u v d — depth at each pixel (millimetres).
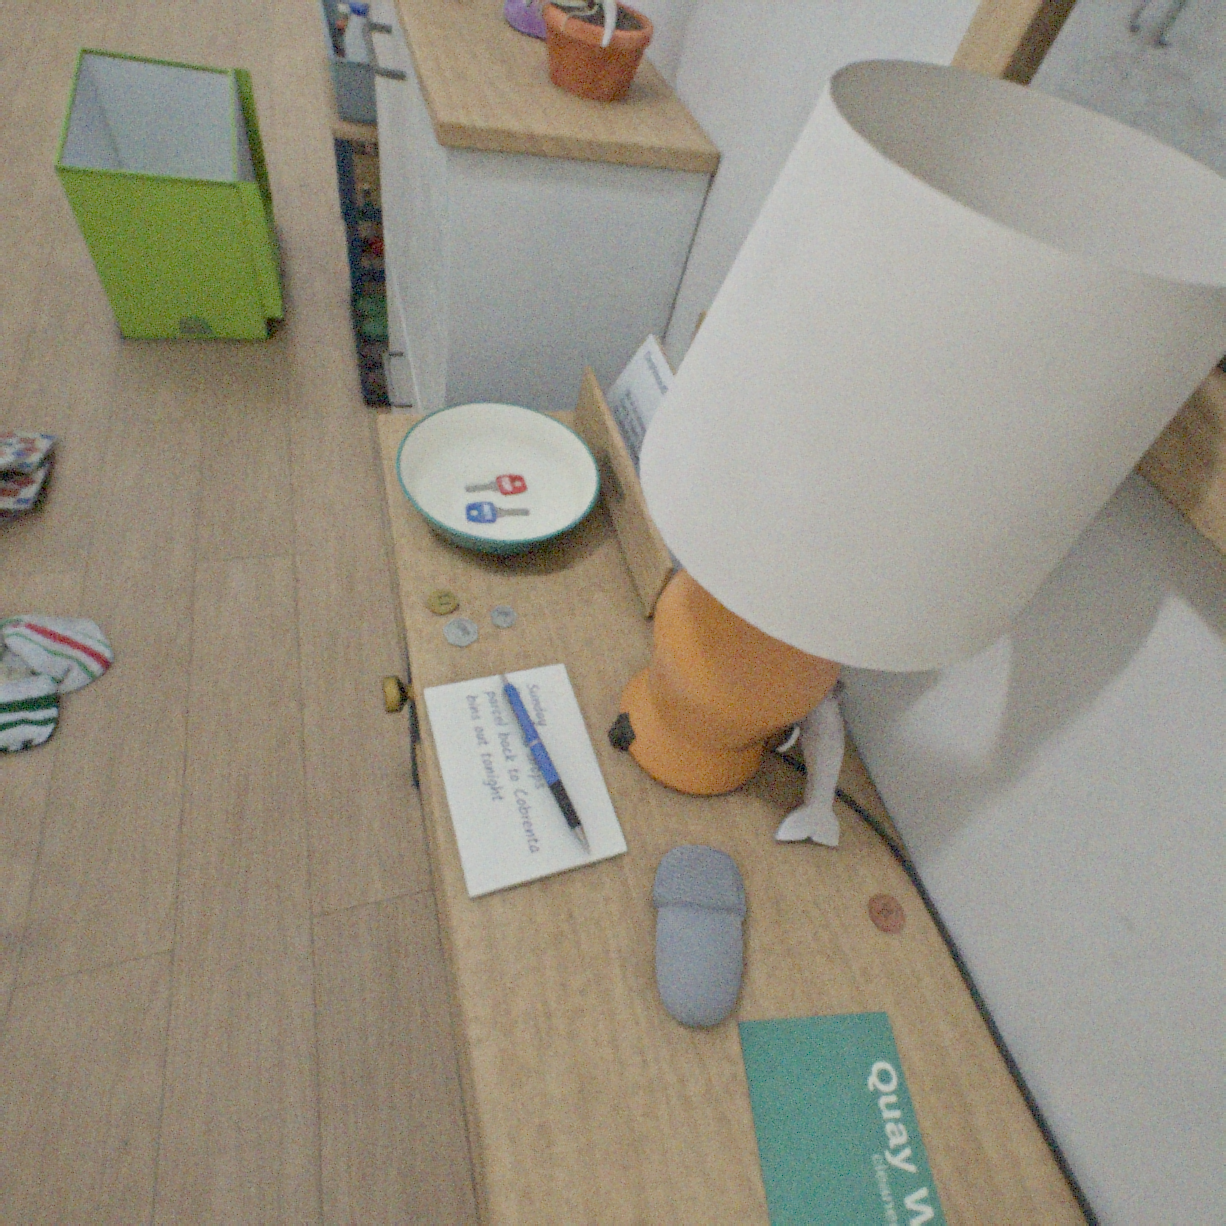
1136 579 347
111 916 1067
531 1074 388
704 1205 371
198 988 1036
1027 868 425
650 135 645
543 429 652
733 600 289
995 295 191
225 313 1831
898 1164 398
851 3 488
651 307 780
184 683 1302
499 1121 373
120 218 1600
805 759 500
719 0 640
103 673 1283
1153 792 351
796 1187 382
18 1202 882
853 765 549
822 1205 380
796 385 235
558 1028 404
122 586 1393
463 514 611
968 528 238
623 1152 376
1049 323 191
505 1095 380
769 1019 428
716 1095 400
